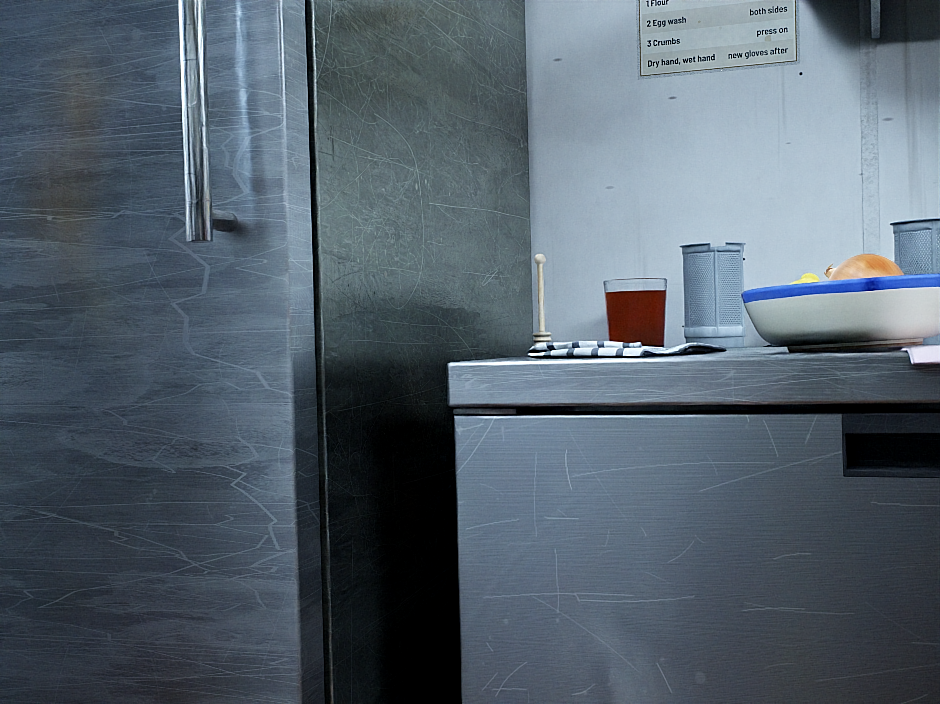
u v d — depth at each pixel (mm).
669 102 1737
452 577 1401
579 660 1109
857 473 1031
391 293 1242
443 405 1385
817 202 1677
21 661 1123
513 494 1126
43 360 1110
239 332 1048
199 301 1060
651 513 1087
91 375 1095
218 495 1057
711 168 1721
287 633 1039
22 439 1119
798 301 1087
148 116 1072
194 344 1062
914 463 1048
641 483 1089
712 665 1072
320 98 1091
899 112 1643
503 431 1128
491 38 1596
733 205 1712
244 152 1044
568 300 1788
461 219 1461
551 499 1115
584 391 1096
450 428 1406
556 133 1789
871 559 1030
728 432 1064
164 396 1072
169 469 1072
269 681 1045
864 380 1022
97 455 1095
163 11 1065
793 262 1688
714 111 1718
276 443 1039
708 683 1074
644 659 1091
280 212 1034
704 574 1073
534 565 1121
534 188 1801
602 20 1765
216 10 1049
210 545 1061
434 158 1375
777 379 1044
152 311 1075
